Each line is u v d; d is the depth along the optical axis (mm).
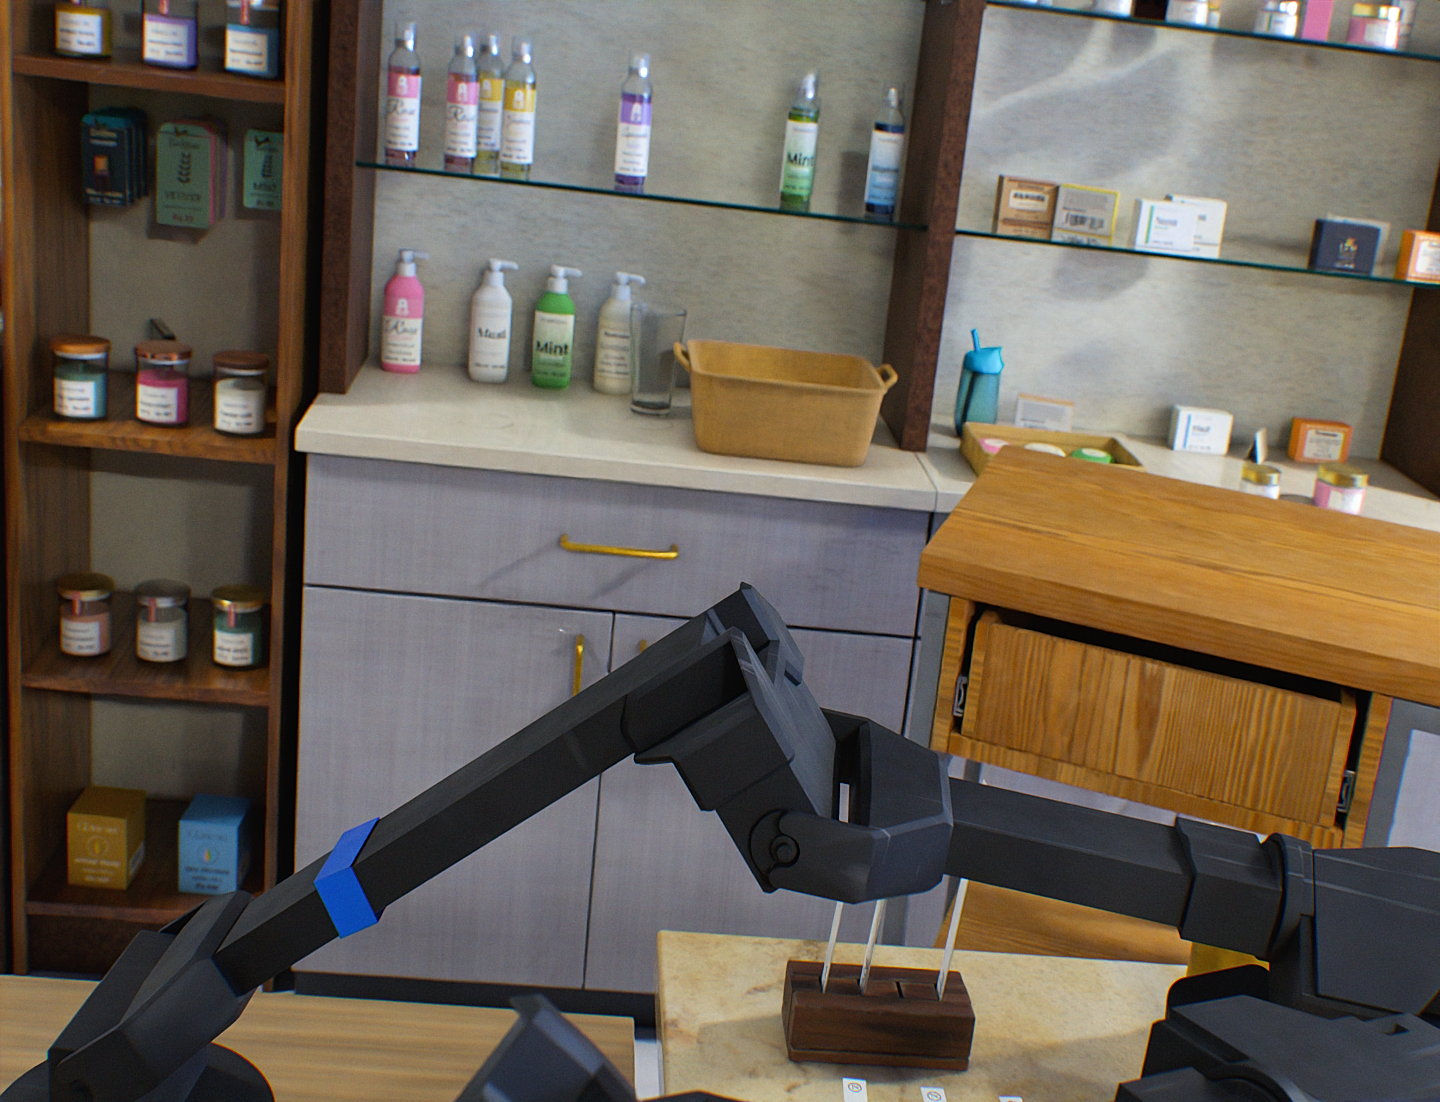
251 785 2923
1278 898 644
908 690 2507
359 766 2461
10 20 2231
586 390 2694
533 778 657
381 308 2715
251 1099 758
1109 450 2624
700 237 2723
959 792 675
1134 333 2822
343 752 2453
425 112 2638
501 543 2385
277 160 2529
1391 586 1773
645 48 2637
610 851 2528
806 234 2735
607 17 2620
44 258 2442
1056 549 1755
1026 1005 1075
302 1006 973
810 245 2740
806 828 621
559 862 2527
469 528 2376
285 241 2336
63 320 2554
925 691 1725
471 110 2457
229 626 2546
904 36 2662
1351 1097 482
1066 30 2678
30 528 2469
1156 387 2850
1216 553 1809
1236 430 2882
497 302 2628
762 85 2666
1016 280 2782
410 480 2351
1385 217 2800
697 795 623
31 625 2507
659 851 2534
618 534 2395
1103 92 2709
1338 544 1898
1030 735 1696
